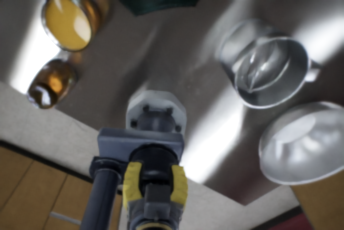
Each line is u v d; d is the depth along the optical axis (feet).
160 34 1.520
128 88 1.799
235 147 2.244
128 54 1.612
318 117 1.957
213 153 2.302
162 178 1.284
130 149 1.449
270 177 2.013
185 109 1.937
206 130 2.095
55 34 1.196
